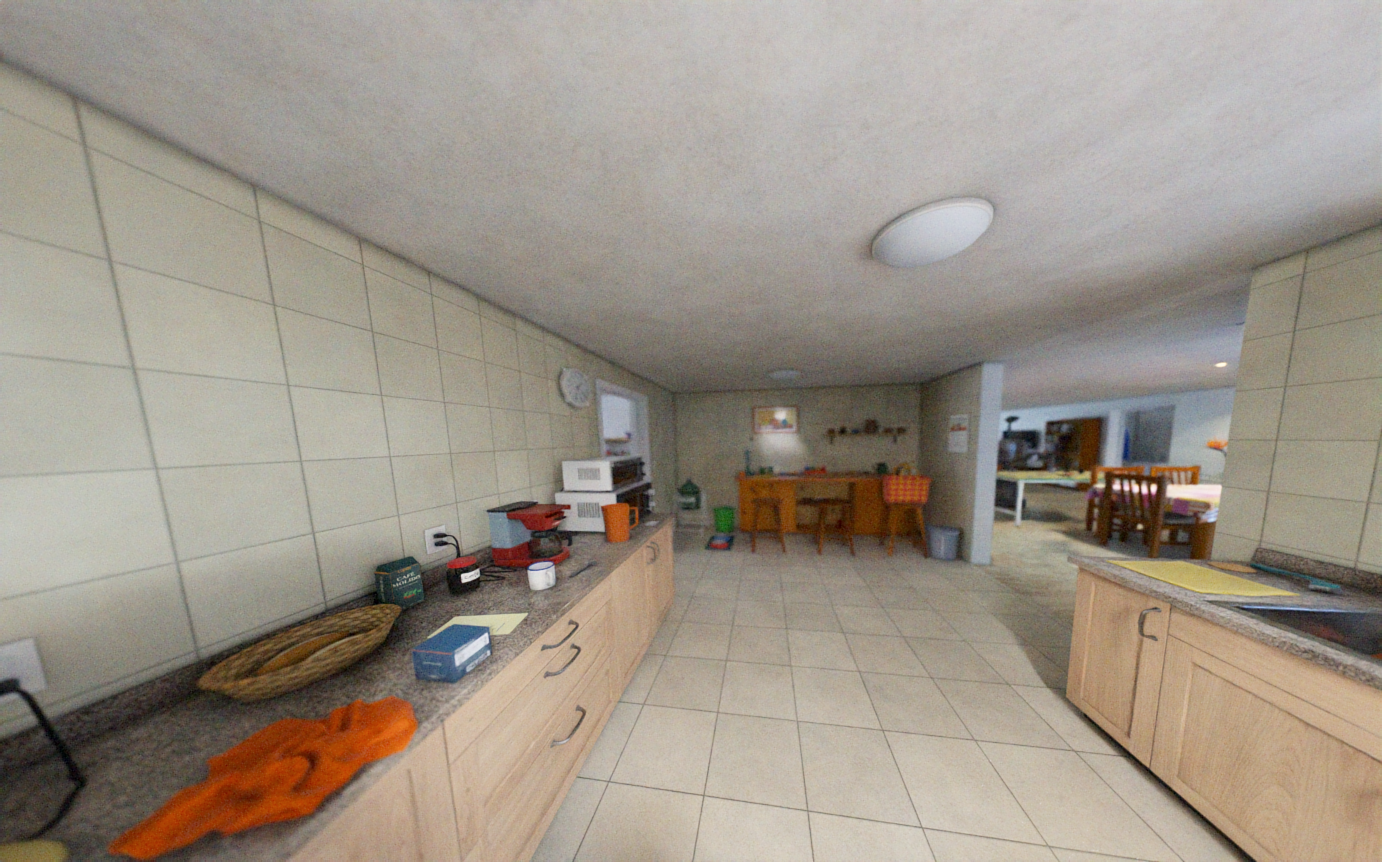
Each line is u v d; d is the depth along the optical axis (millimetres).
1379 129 661
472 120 612
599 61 520
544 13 460
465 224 904
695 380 3394
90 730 558
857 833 966
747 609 2235
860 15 468
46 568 533
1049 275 1253
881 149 688
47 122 538
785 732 1300
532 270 1153
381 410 1003
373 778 498
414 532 1093
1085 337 2083
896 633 1936
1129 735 1126
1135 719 1100
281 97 566
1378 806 668
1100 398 5922
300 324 830
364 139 646
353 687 664
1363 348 1004
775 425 4071
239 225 735
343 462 911
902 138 664
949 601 2297
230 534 717
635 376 2996
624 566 1450
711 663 1705
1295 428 1134
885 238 962
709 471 4273
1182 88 576
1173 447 5191
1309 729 752
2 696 499
